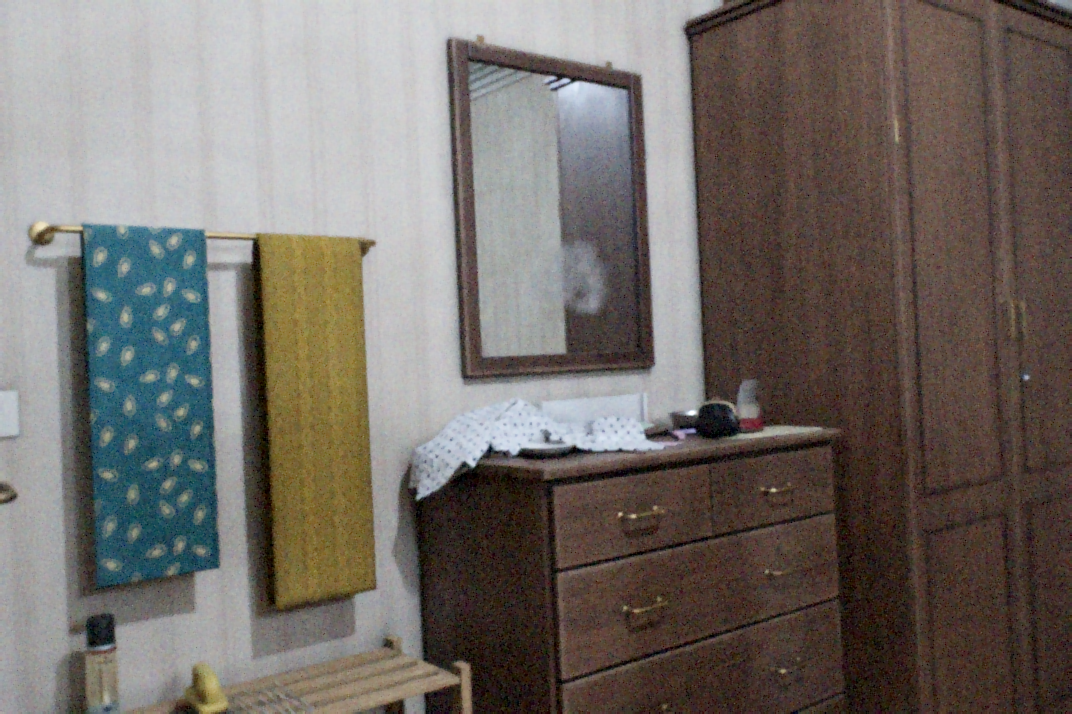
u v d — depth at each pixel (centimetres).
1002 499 256.9
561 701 184.6
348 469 201.3
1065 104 286.1
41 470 175.2
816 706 230.8
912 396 232.5
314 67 210.1
